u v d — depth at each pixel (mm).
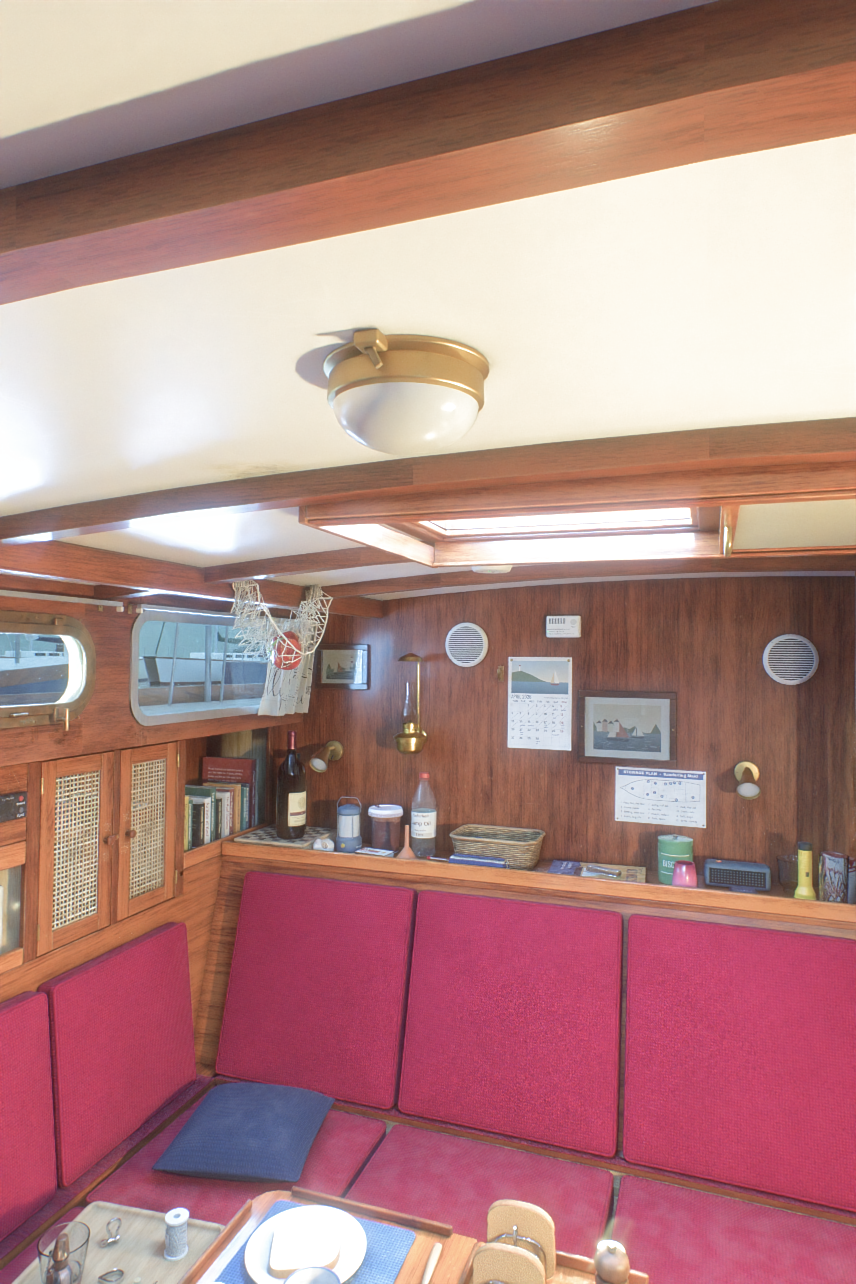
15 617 1709
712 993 2026
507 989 2181
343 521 1095
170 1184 1905
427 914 2319
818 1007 1949
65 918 2020
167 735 2192
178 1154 1903
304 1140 1962
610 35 331
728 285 553
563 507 995
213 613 2304
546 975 2161
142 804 2439
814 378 731
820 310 591
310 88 365
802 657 2358
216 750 3017
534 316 602
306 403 795
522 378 734
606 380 739
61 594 1837
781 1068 1935
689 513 1423
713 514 1283
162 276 536
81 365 685
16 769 1867
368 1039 2269
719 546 1349
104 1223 1681
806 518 1099
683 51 321
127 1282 1527
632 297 571
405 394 643
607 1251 1126
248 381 732
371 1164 2001
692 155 357
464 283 550
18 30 332
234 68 353
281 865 2565
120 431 866
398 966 2306
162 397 768
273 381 733
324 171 373
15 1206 1750
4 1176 1723
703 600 2468
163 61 349
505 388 761
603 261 520
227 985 2518
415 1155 2020
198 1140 1921
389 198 387
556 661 2613
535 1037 2126
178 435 888
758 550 1394
